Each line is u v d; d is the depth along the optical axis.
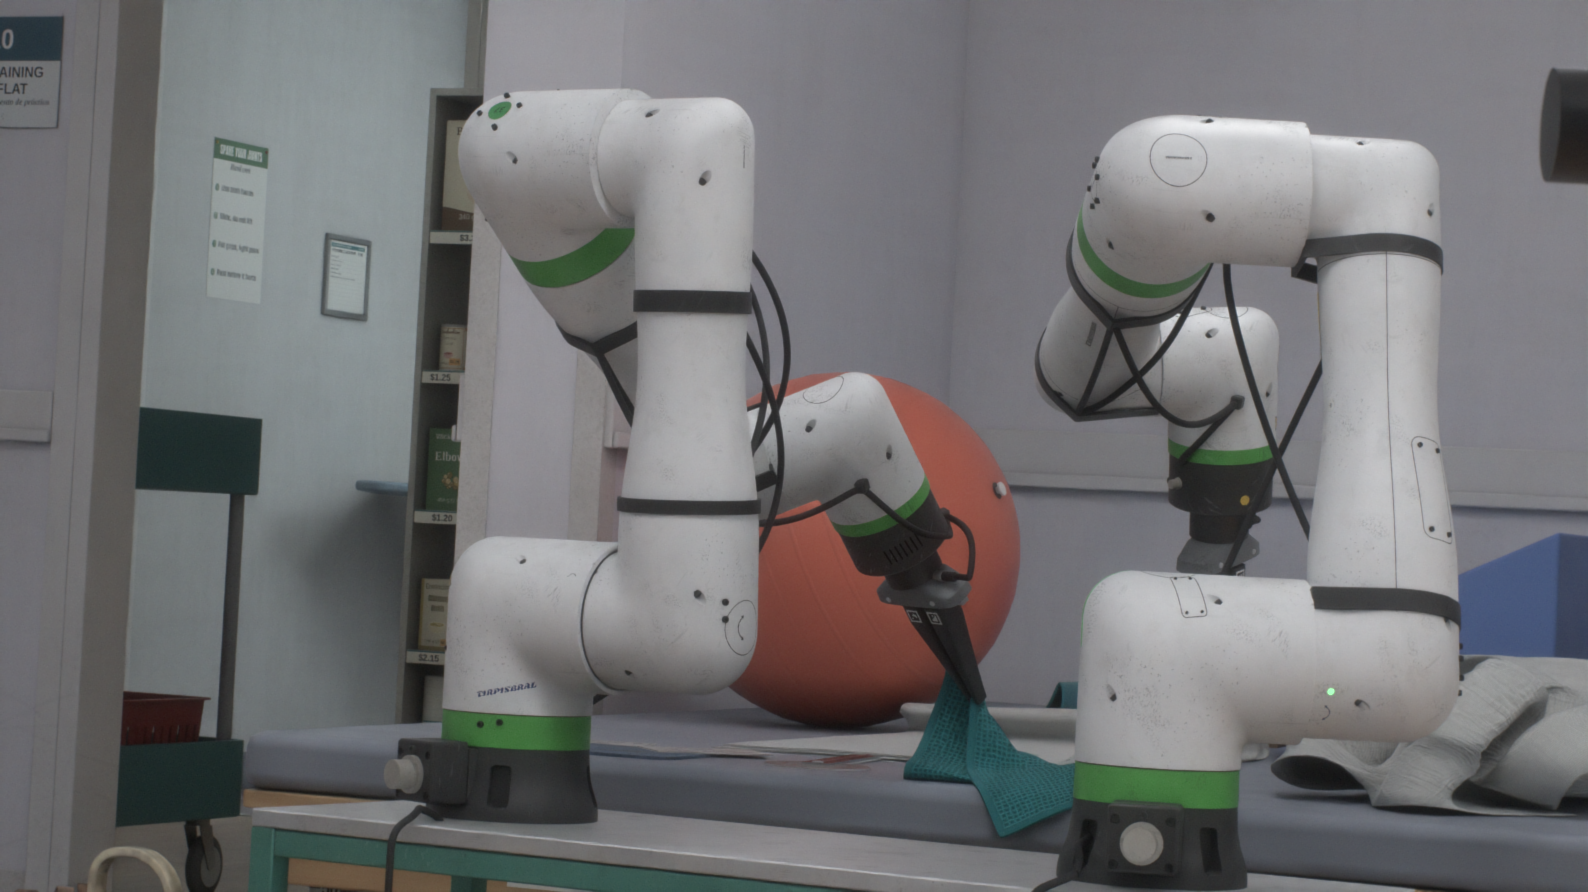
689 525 3.257
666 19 5.008
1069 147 5.981
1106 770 3.045
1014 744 4.493
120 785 6.954
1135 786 3.031
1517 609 4.969
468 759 3.353
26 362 6.727
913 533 3.660
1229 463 3.604
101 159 6.671
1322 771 3.886
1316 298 5.814
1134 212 3.166
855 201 5.644
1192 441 3.610
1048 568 5.963
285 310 10.532
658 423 3.273
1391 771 3.680
